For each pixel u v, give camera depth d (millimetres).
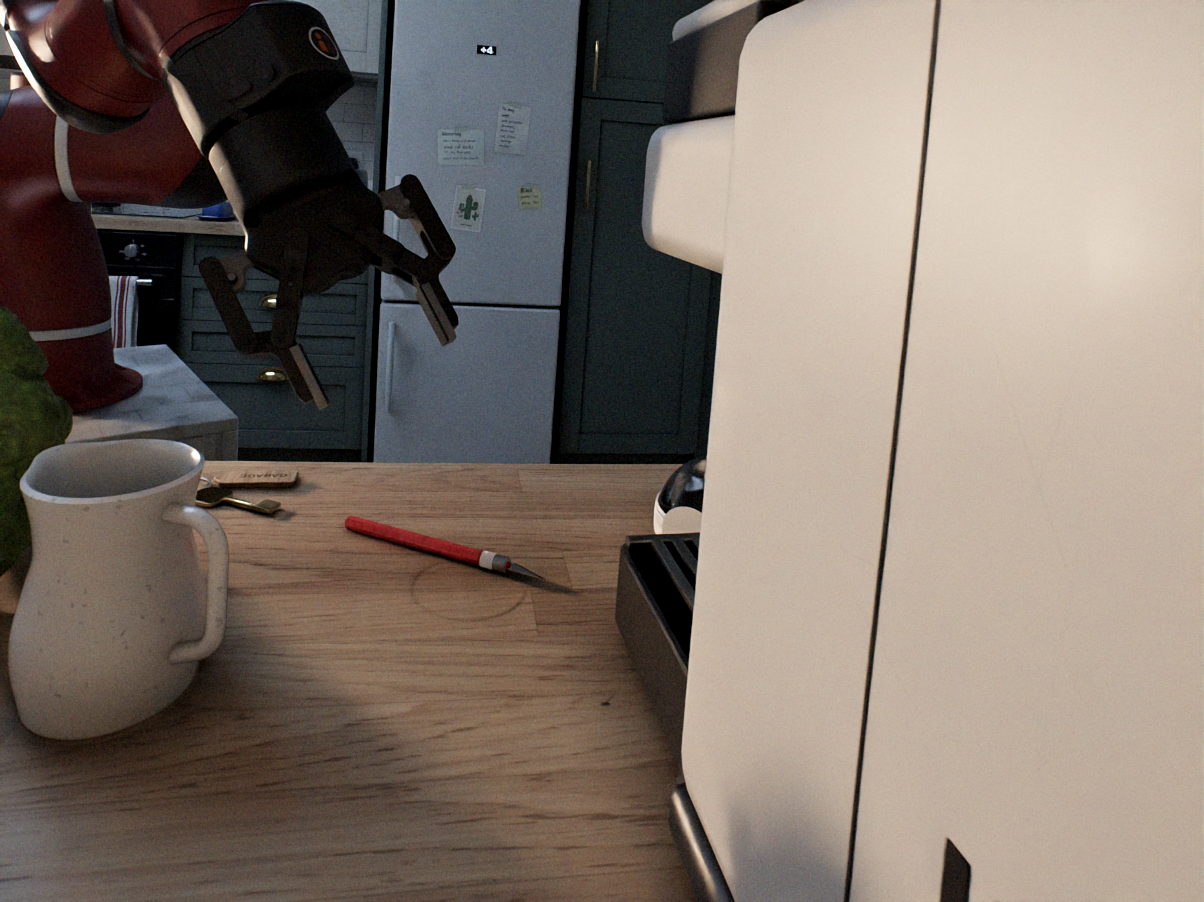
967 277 128
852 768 152
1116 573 98
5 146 785
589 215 2591
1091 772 100
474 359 2518
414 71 2409
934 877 128
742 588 205
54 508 273
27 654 277
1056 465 108
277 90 428
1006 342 118
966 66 130
